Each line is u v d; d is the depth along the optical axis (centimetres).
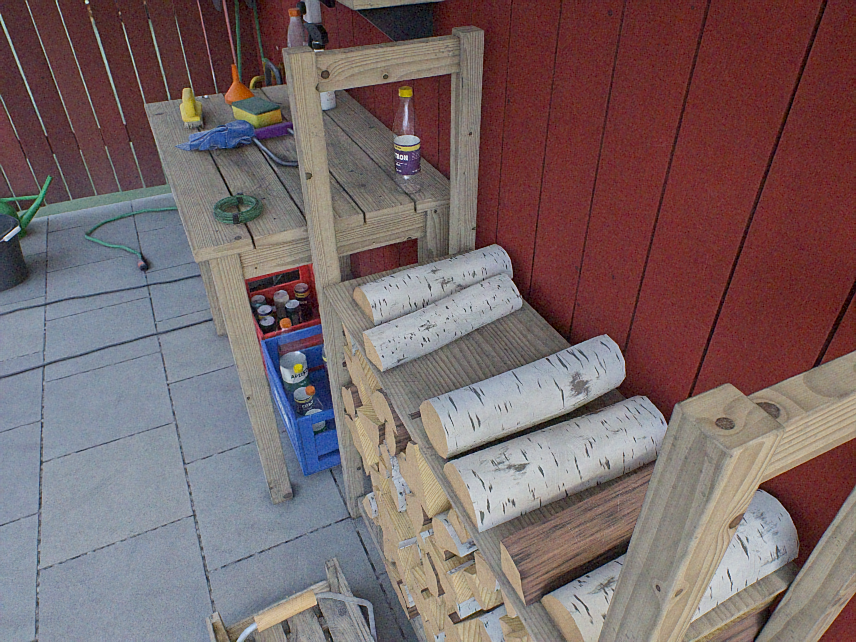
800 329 74.1
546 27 102.2
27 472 189.9
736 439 35.0
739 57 71.8
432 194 142.4
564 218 112.1
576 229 109.7
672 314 93.4
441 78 141.2
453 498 85.9
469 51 112.9
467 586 97.3
